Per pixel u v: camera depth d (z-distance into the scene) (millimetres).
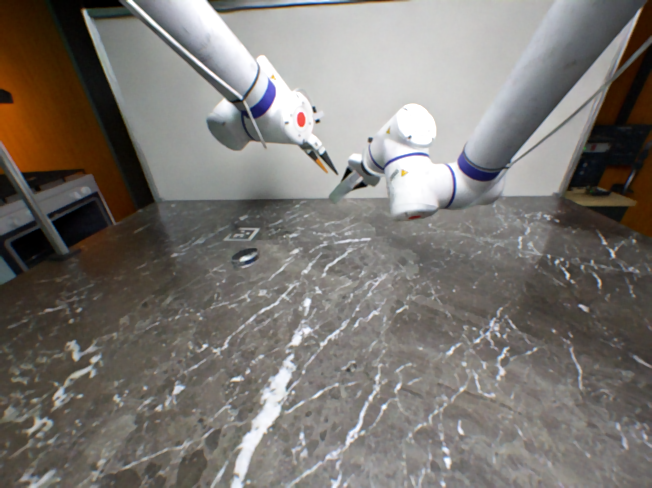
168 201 1274
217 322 563
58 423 393
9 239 1231
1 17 1658
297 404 406
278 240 882
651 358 454
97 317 588
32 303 638
